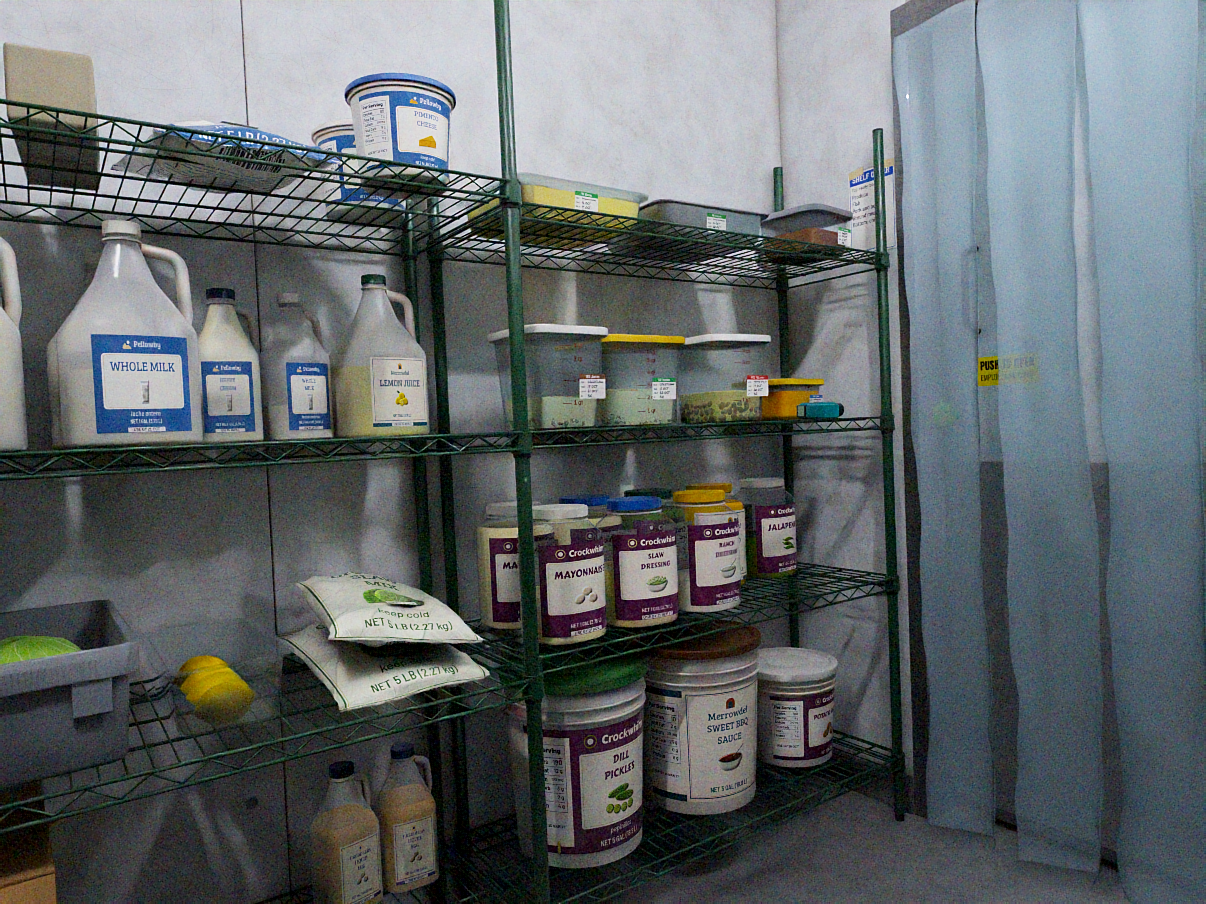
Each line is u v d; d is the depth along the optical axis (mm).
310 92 1589
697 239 1764
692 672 1755
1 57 1312
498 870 1600
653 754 1821
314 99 1594
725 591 1734
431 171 1278
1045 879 1778
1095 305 1783
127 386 1023
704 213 1759
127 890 1415
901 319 2049
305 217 1450
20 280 1327
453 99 1318
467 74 1780
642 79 2055
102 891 1394
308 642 1383
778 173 2271
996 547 1994
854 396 2180
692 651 1745
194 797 1475
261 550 1539
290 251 1568
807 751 1999
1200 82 1605
